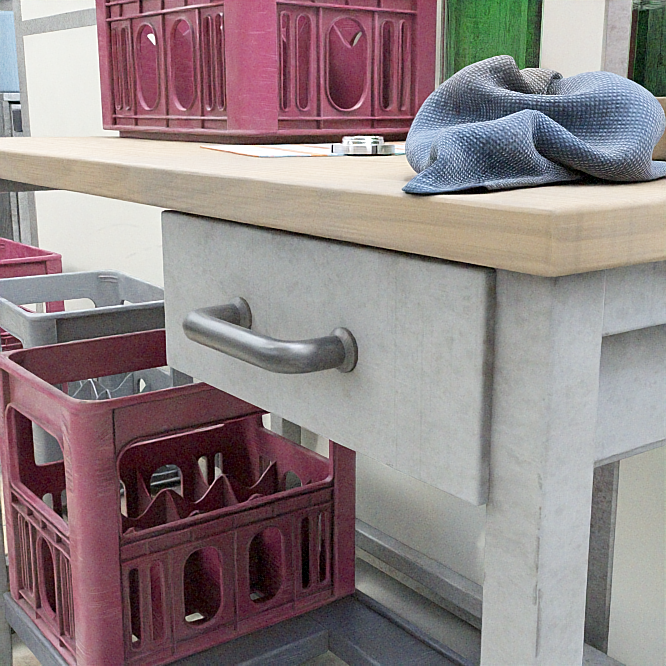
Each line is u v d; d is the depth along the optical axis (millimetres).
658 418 590
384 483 1555
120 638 1152
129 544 1138
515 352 483
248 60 1085
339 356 572
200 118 1177
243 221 639
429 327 520
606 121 546
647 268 506
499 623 519
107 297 2087
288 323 632
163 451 1474
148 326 1750
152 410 1129
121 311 1705
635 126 536
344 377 590
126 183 775
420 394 534
